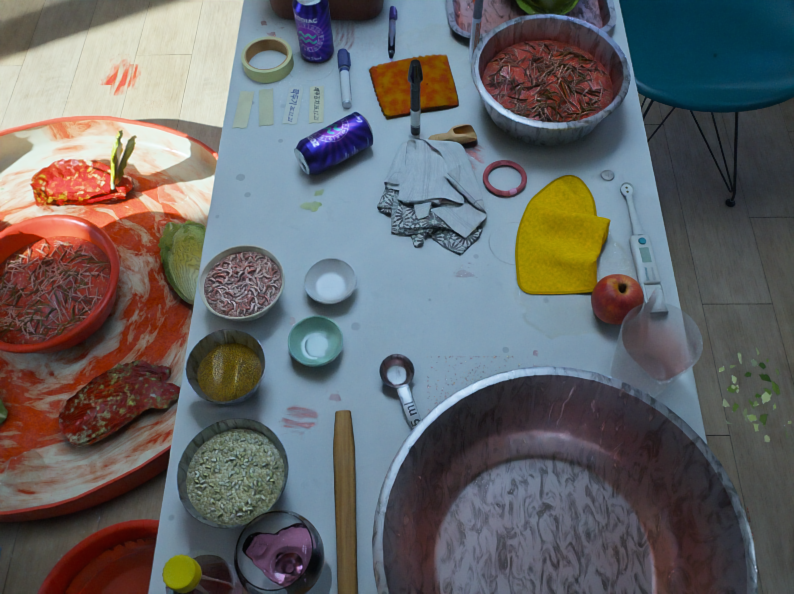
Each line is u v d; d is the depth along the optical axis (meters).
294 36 1.340
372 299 1.075
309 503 0.935
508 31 1.226
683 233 2.003
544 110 1.156
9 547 1.633
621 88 1.147
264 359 0.972
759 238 1.991
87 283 1.861
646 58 1.719
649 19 1.791
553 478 0.941
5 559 1.621
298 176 1.185
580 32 1.225
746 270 1.943
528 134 1.159
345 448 0.954
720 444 1.719
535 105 1.162
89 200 2.045
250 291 1.029
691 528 0.857
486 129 1.226
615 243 1.114
